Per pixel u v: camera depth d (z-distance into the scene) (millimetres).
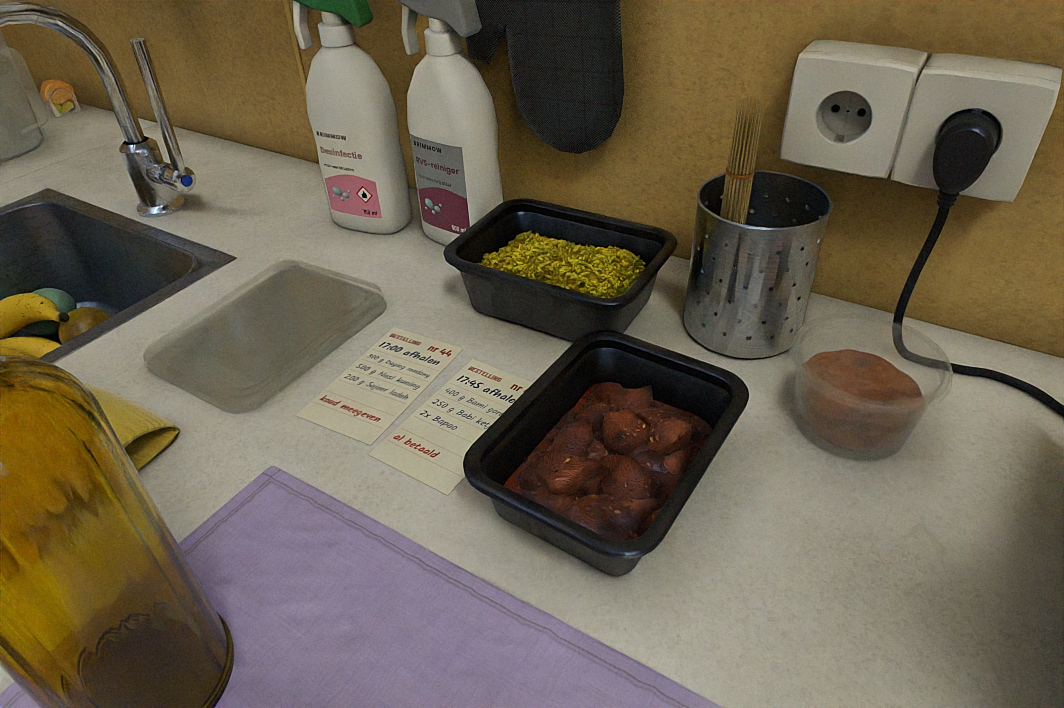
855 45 531
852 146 537
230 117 1004
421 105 675
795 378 525
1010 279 570
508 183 796
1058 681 375
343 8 658
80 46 735
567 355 526
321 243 780
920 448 509
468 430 541
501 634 408
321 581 441
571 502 452
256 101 954
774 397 557
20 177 958
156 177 811
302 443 538
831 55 514
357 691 385
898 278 619
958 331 613
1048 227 536
